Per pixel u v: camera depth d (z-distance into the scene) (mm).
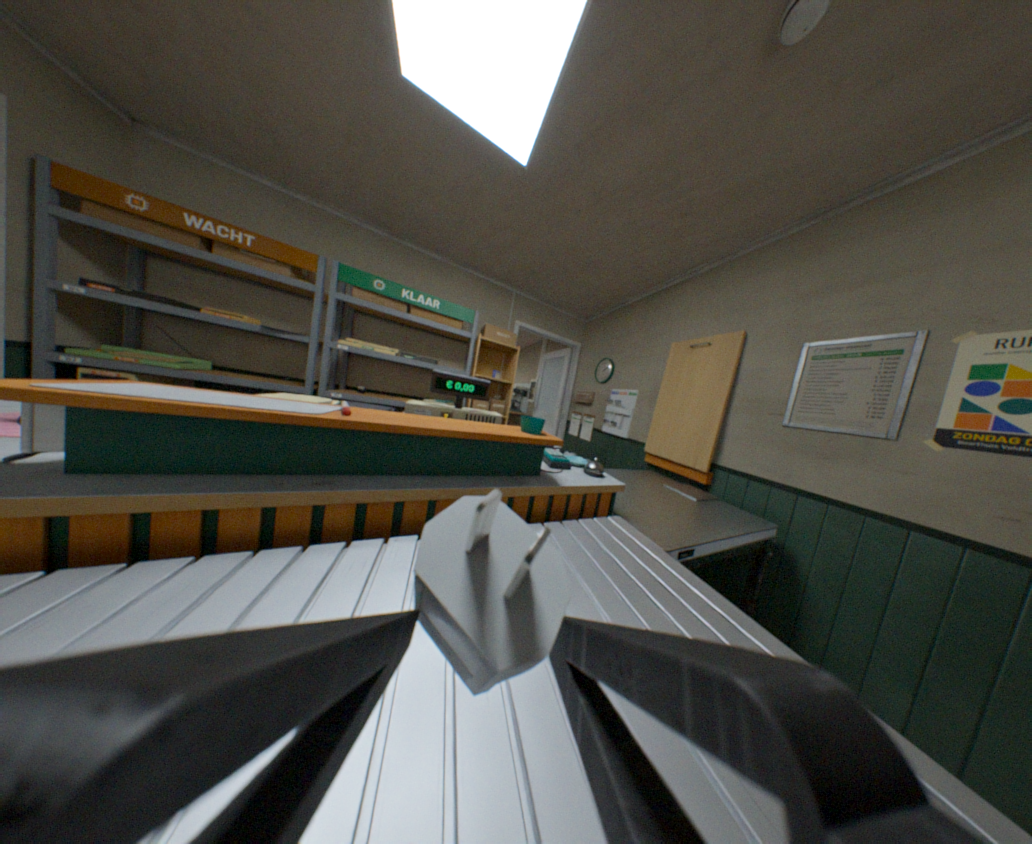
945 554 760
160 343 1497
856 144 864
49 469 342
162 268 1459
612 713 55
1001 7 569
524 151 1080
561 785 182
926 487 804
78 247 1216
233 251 1378
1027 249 710
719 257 1532
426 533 70
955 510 754
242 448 419
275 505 394
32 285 1101
